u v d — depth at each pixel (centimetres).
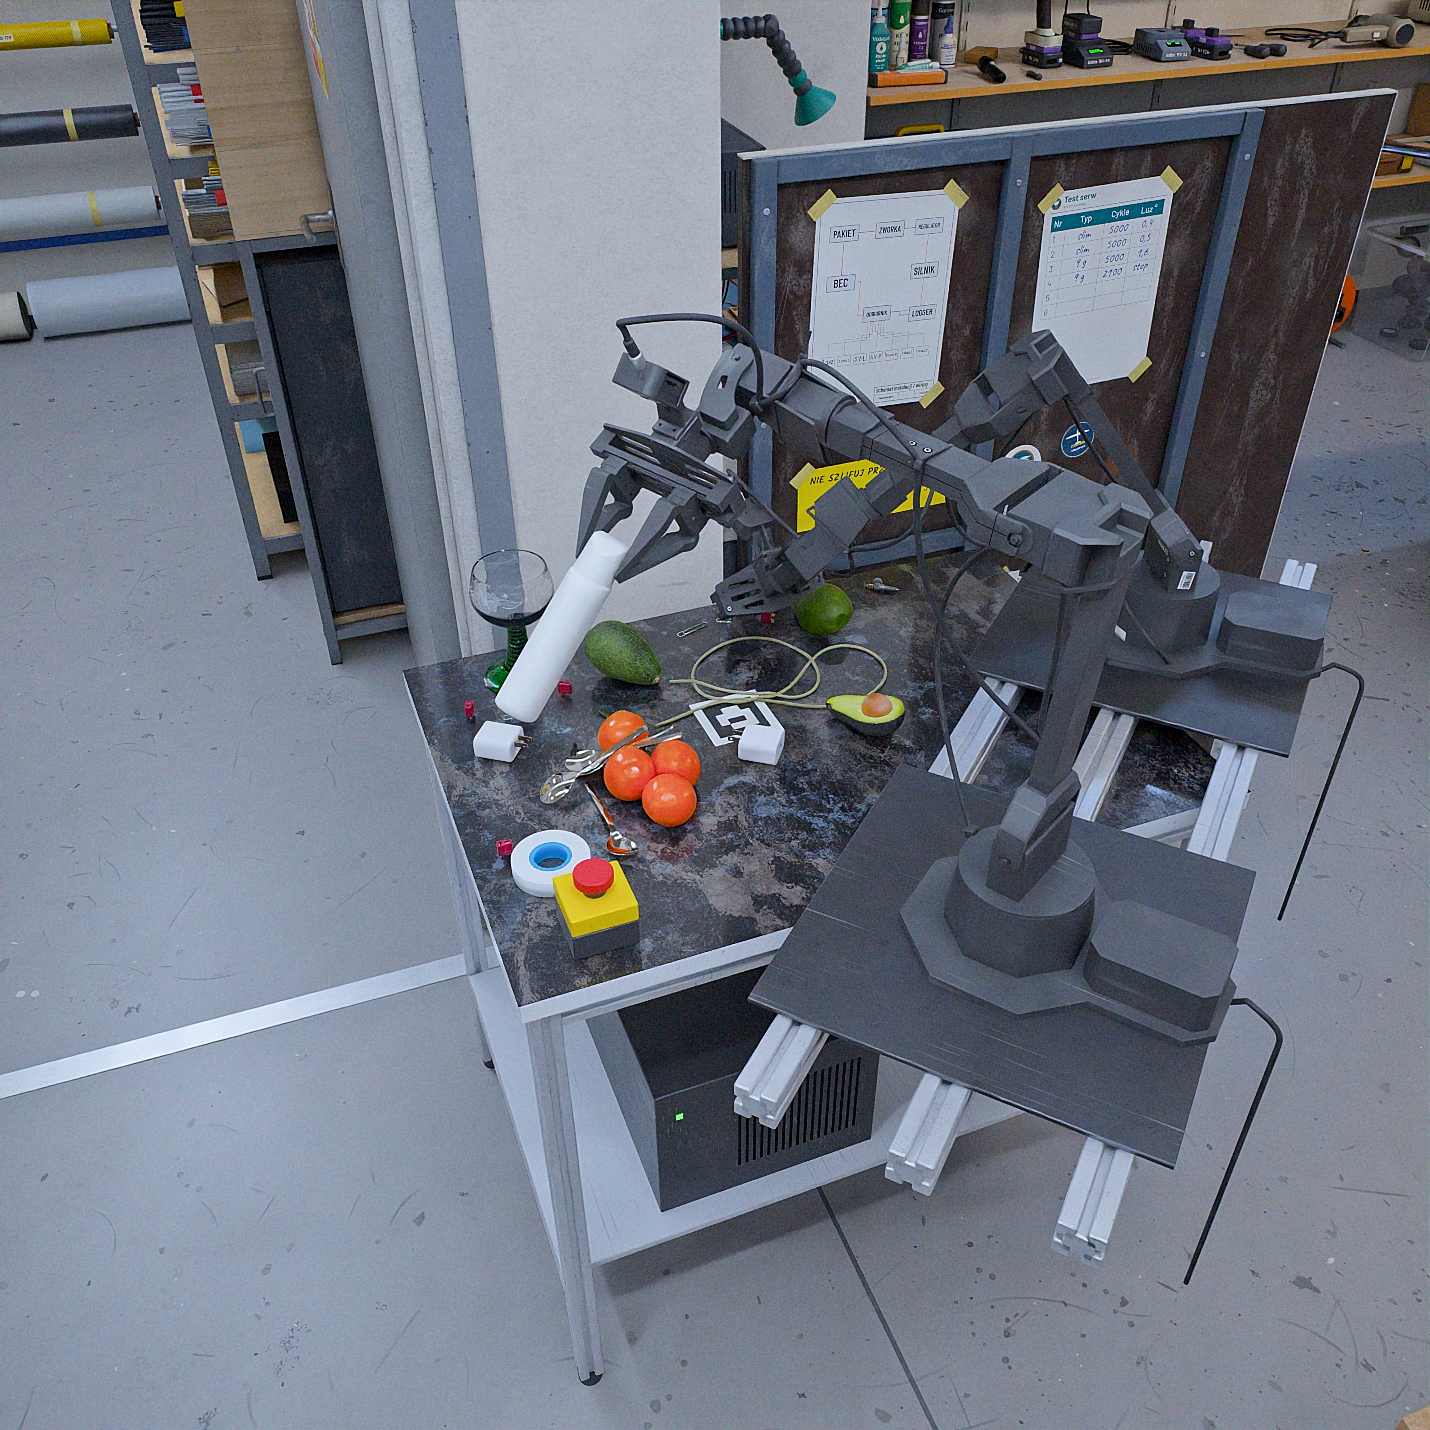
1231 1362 172.2
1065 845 119.9
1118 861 131.3
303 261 254.5
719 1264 183.7
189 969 228.5
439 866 249.0
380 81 144.9
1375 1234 186.7
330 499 283.4
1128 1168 103.9
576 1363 169.7
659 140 154.4
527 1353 173.7
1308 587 174.4
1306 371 214.5
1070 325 193.1
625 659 160.9
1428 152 273.9
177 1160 197.7
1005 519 96.1
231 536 353.1
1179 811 144.4
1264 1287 180.5
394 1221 189.4
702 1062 155.2
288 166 240.8
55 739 281.6
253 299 251.8
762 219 165.3
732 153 204.1
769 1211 190.3
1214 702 152.8
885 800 139.1
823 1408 167.8
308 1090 207.9
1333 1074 209.1
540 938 129.7
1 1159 198.1
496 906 133.3
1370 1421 166.0
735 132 213.1
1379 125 192.1
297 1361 173.1
